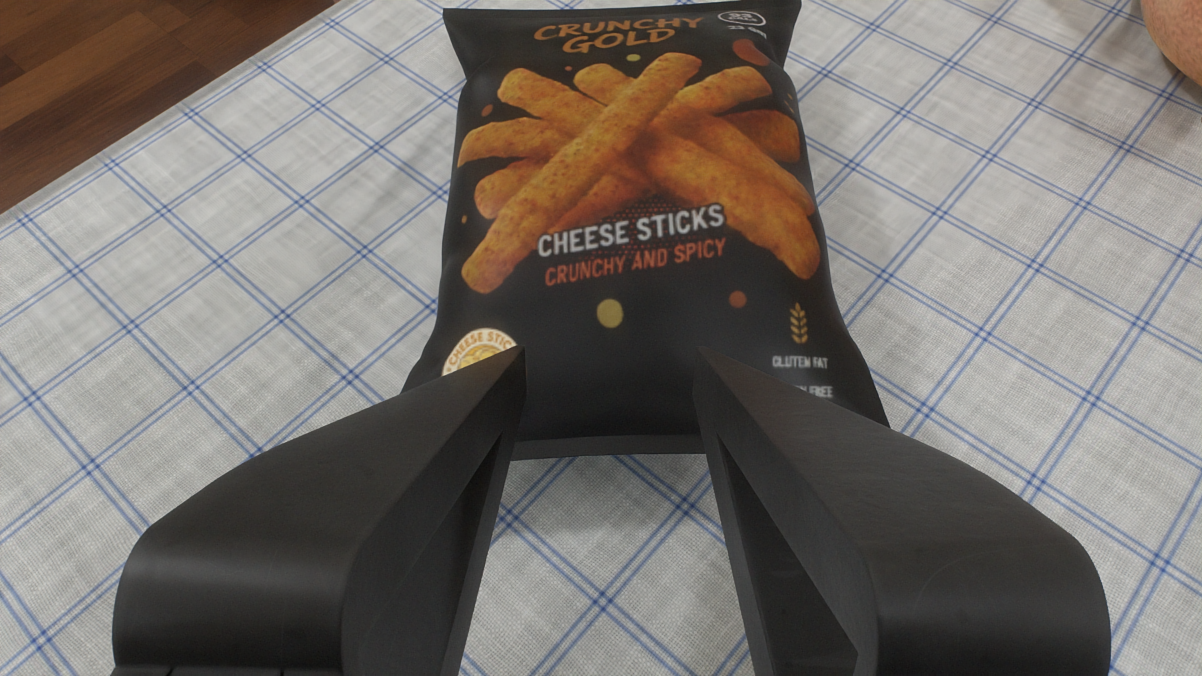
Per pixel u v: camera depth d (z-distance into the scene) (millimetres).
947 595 70
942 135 237
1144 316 203
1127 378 194
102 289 217
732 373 127
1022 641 70
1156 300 205
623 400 166
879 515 79
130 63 1408
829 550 81
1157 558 172
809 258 174
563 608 171
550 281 170
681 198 176
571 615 170
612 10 236
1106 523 176
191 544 73
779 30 224
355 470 89
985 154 233
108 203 233
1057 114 240
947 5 267
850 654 105
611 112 191
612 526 179
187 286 217
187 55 1415
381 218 227
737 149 182
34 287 219
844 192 227
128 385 202
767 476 101
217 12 1474
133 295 216
